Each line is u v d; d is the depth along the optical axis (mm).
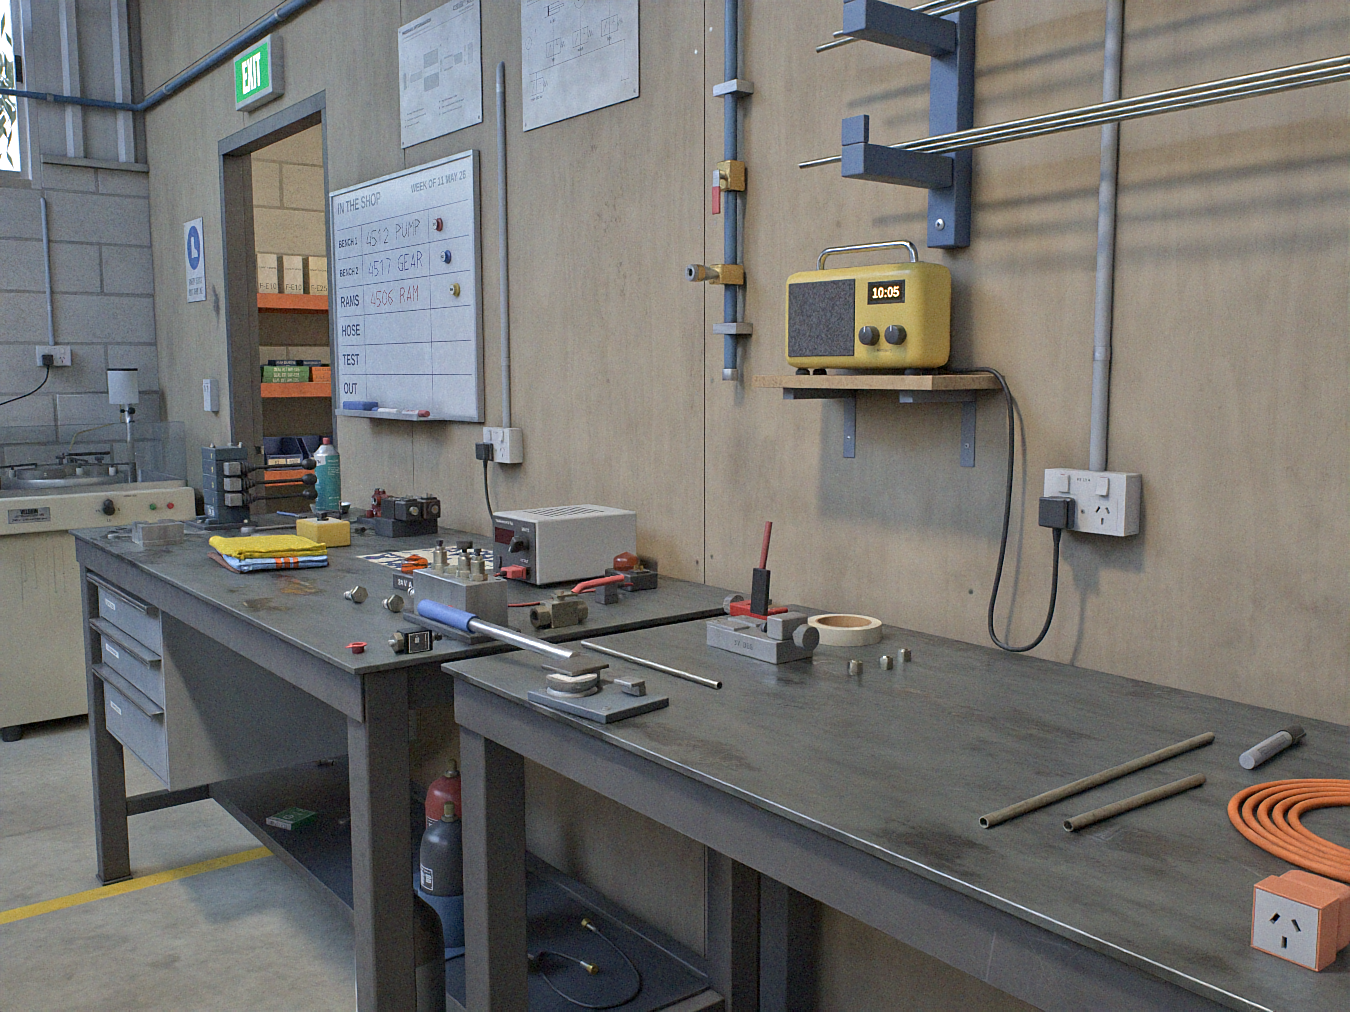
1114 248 1487
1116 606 1521
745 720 1319
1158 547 1469
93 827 3360
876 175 1542
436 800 2457
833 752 1209
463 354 2819
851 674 1516
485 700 1512
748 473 2064
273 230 5202
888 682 1477
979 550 1685
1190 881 903
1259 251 1346
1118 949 801
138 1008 2406
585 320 2427
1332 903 772
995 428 1649
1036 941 868
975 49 1630
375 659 1603
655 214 2219
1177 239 1422
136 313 4887
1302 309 1314
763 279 1999
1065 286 1546
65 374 4743
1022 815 1037
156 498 4288
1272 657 1368
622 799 1282
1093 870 923
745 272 2033
